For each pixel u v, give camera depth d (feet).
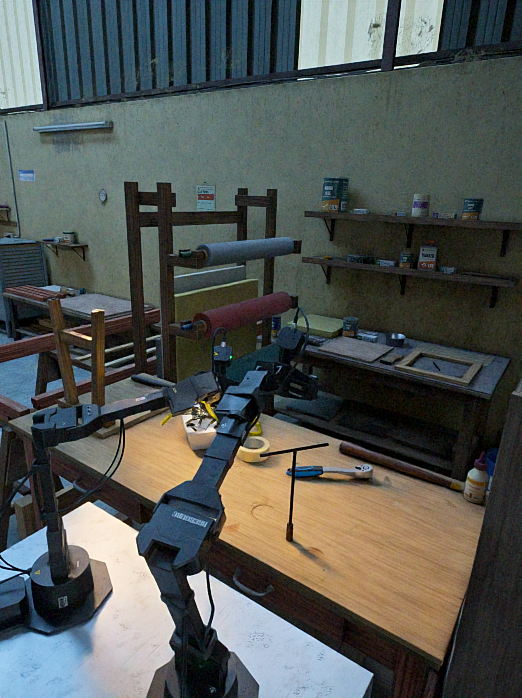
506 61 8.407
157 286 15.136
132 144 14.204
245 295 8.711
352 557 3.735
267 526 4.049
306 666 3.014
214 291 7.936
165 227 6.536
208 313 6.968
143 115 13.662
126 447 5.212
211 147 12.562
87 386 7.926
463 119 9.019
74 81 15.450
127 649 3.082
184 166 13.257
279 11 10.900
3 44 17.129
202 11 12.062
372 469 4.729
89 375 14.369
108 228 15.811
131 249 7.047
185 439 5.427
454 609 3.292
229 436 2.524
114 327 11.749
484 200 9.157
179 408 3.228
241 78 11.875
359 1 9.860
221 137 12.300
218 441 2.507
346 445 5.197
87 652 3.052
